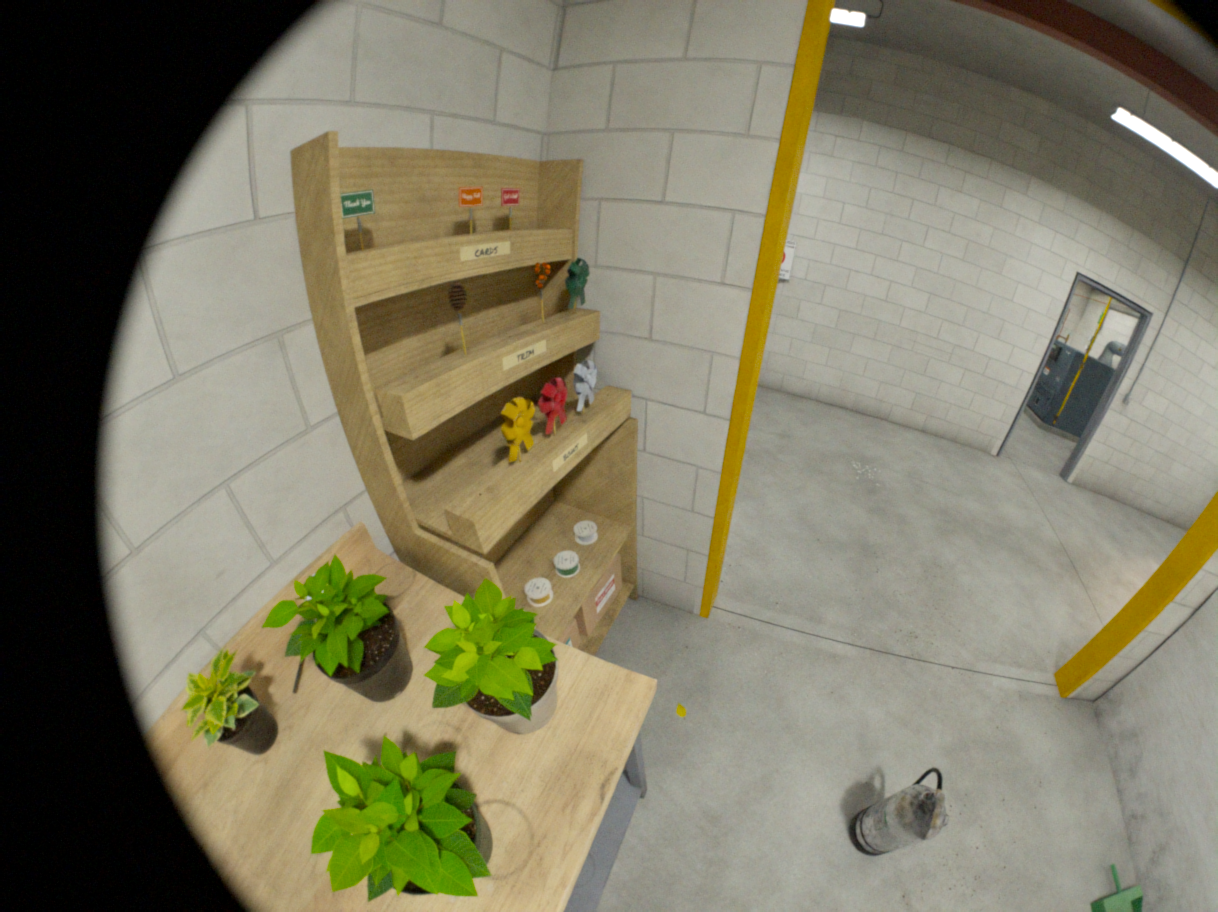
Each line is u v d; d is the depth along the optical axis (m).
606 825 0.920
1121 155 2.080
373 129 0.416
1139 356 3.015
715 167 0.854
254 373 0.394
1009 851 1.058
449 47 0.444
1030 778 1.314
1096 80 1.456
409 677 0.547
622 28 0.651
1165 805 0.923
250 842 0.222
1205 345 2.649
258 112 0.207
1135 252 2.514
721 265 1.002
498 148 0.730
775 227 0.914
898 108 2.512
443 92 0.504
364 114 0.381
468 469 0.902
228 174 0.217
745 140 0.802
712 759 1.319
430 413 0.621
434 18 0.369
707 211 0.925
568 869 0.401
